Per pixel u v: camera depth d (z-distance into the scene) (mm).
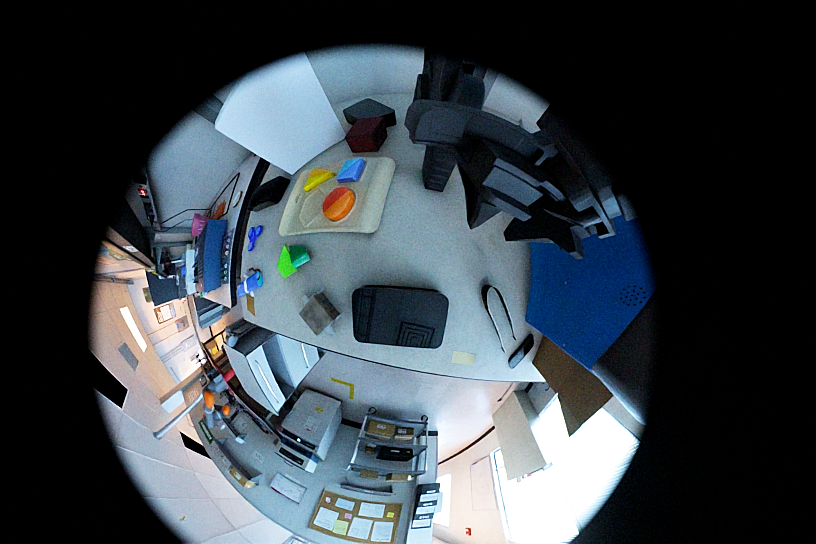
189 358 1336
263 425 911
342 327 240
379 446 1216
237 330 465
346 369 1462
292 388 835
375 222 156
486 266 153
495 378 221
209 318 1046
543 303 96
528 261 113
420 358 235
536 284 109
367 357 254
